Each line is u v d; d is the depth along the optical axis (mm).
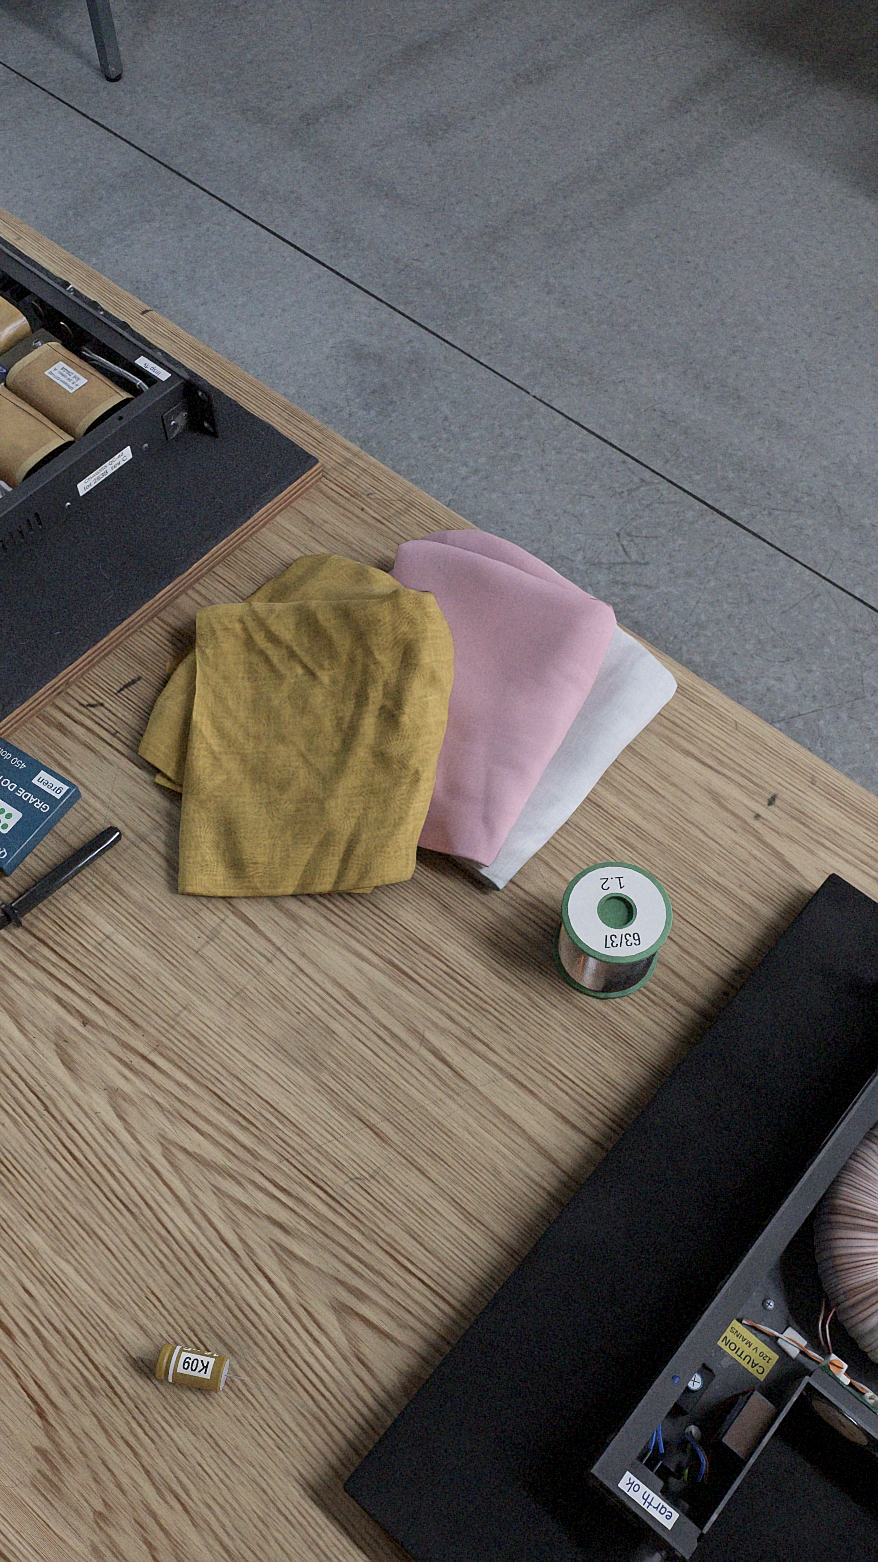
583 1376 727
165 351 1119
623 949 808
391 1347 758
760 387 2343
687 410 2314
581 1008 854
